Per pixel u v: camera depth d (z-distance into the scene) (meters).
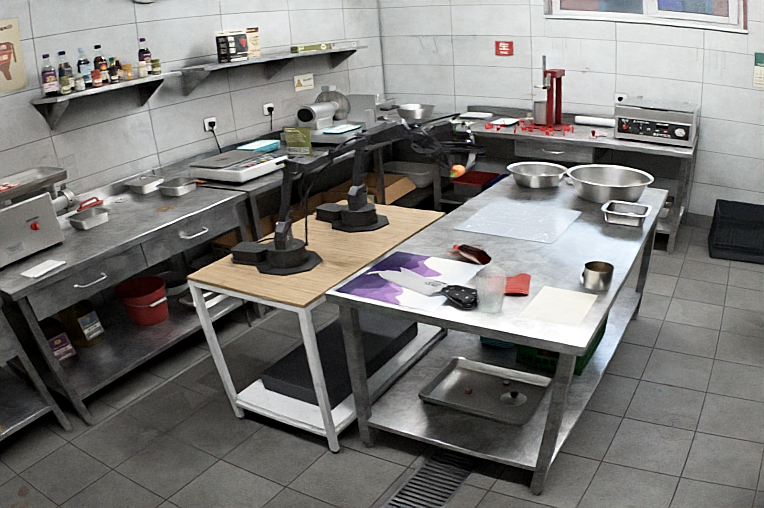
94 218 2.323
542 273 1.747
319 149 3.379
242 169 2.788
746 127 3.446
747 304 2.913
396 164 4.781
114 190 2.781
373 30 4.299
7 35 1.984
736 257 3.424
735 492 1.668
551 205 2.321
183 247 2.460
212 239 3.524
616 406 2.227
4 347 1.827
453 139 1.927
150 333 2.600
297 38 3.619
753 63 3.171
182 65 2.920
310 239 2.132
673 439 1.993
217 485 1.899
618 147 3.358
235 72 3.271
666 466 1.859
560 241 1.971
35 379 1.983
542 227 2.093
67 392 2.070
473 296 1.576
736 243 3.391
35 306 1.878
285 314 3.092
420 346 2.514
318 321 3.011
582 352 1.374
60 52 2.180
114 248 2.121
